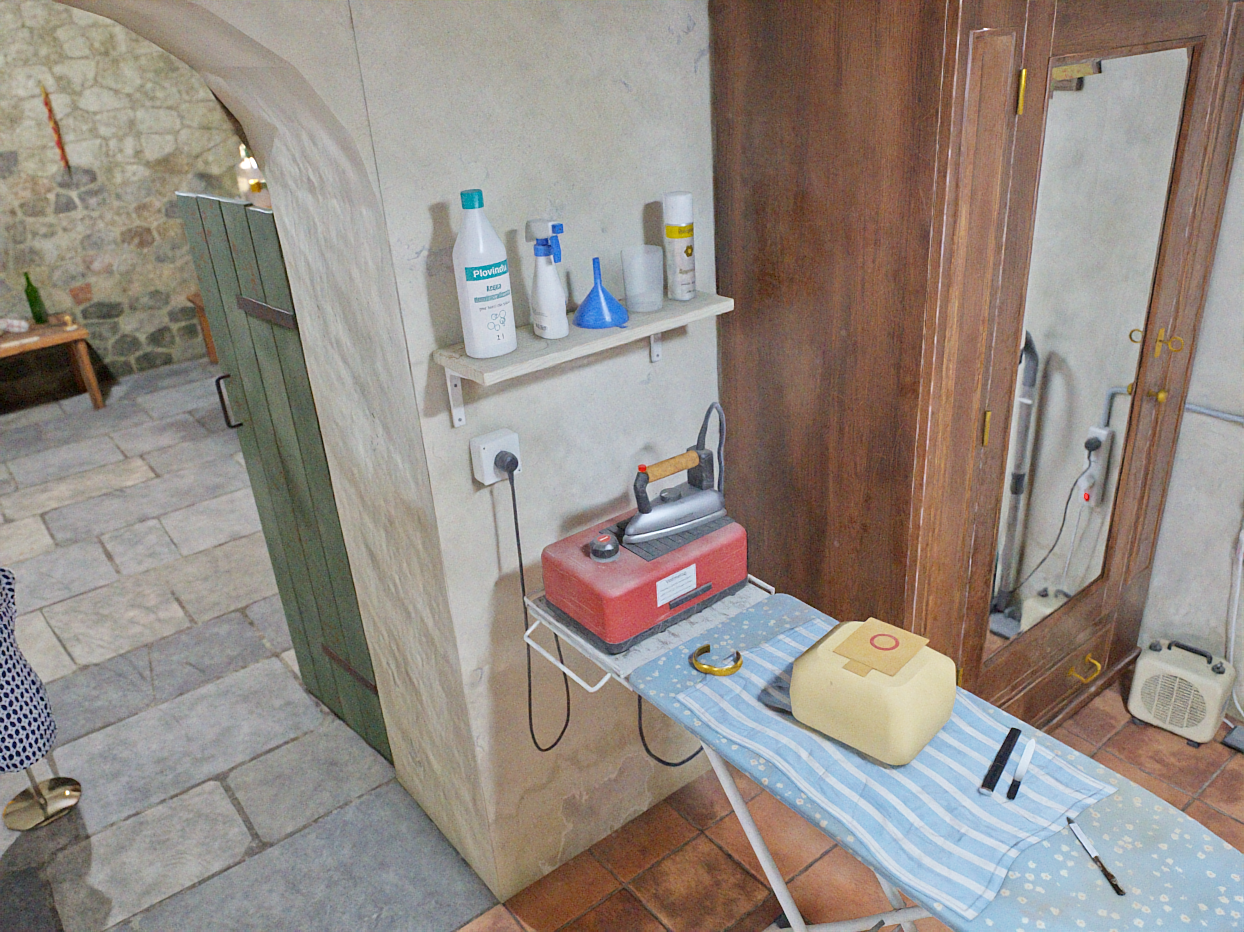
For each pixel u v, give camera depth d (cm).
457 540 187.1
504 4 159.3
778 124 179.2
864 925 172.7
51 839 254.0
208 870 241.5
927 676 139.2
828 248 179.3
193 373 596.5
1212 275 236.4
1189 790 245.2
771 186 185.5
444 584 189.6
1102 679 266.5
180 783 270.4
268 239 208.8
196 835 252.4
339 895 232.3
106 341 587.3
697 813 249.2
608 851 239.8
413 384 171.0
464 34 156.7
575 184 178.7
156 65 557.9
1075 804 130.7
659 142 187.5
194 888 236.7
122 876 241.3
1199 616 267.0
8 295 548.0
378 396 185.5
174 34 159.1
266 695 304.0
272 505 266.8
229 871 240.9
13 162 529.6
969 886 120.0
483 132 164.1
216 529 407.6
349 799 261.1
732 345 209.1
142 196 574.9
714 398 219.2
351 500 220.4
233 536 400.9
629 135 182.7
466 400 178.4
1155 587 274.6
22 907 234.2
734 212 195.7
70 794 267.9
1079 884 119.3
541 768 221.6
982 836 126.9
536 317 171.7
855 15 158.8
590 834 240.2
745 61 180.7
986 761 139.1
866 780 137.4
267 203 497.3
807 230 181.9
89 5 160.0
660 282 198.7
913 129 157.1
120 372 597.4
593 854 239.7
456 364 163.7
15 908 234.1
